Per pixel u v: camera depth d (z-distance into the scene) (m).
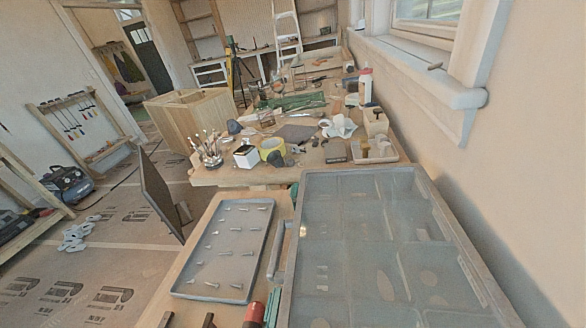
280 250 0.404
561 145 0.224
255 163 0.753
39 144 2.406
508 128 0.290
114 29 5.398
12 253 1.777
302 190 0.474
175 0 4.565
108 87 3.175
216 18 4.700
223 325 0.356
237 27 4.910
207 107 2.192
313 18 4.569
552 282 0.243
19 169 1.848
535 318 0.268
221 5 4.706
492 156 0.323
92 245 1.818
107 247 1.762
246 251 0.463
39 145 2.406
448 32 0.563
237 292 0.393
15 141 2.227
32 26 2.415
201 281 0.426
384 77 0.935
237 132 1.034
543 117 0.241
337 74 1.643
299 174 0.676
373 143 0.721
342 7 2.986
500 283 0.324
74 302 1.397
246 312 0.345
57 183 2.232
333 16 4.491
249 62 5.317
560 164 0.226
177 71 4.664
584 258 0.210
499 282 0.326
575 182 0.213
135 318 1.232
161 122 2.682
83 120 2.846
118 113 3.318
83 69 2.886
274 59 5.179
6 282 1.660
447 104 0.348
